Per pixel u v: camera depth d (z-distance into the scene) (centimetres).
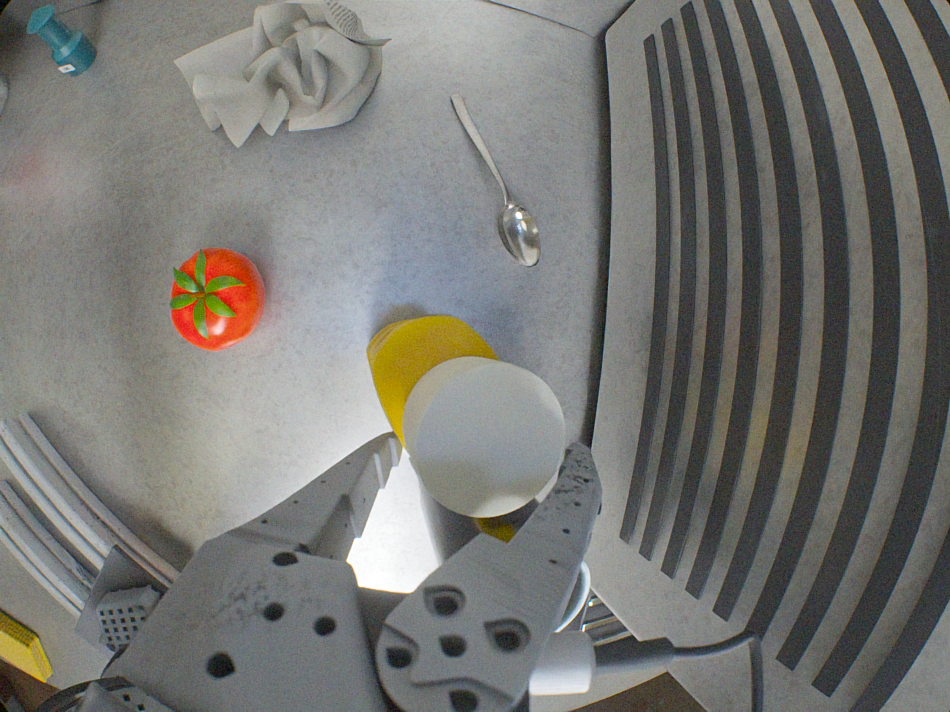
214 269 15.2
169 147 16.4
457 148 22.1
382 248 21.4
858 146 7.1
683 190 16.4
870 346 7.7
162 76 15.2
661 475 17.3
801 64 8.3
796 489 10.0
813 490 9.2
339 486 8.4
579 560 6.4
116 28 12.6
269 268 19.5
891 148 6.0
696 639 12.6
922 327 5.9
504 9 21.8
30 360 14.0
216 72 15.6
